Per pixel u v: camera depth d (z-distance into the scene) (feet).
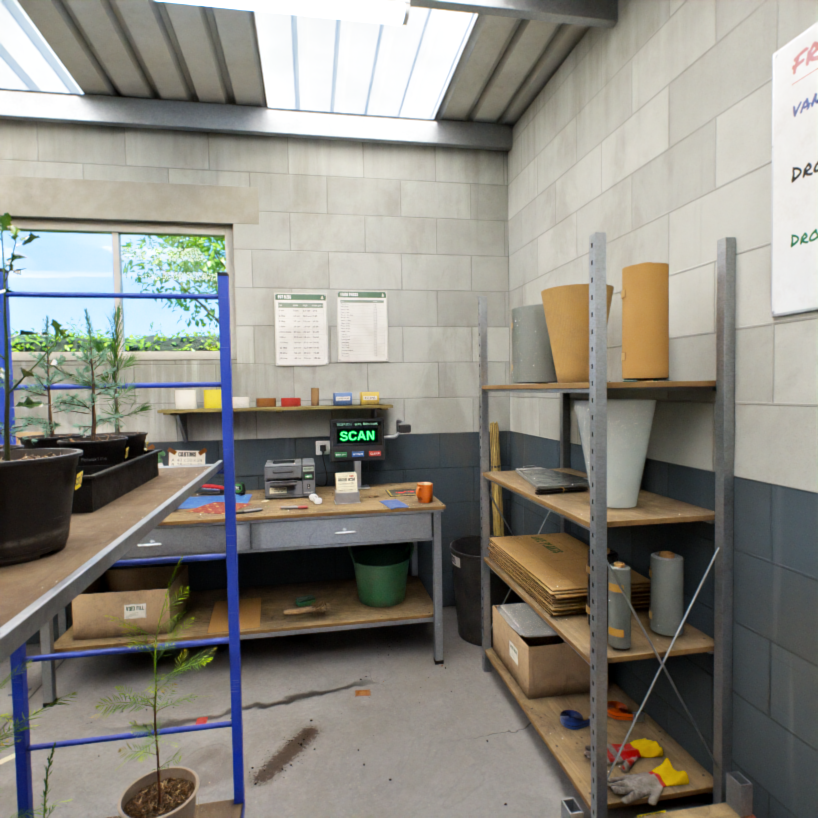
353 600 9.829
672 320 6.305
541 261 9.789
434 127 10.718
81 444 3.539
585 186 8.188
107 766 6.699
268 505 9.146
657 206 6.524
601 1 7.187
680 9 6.045
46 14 7.698
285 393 10.682
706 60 5.675
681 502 6.132
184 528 8.237
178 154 10.169
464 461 11.383
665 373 5.572
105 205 9.975
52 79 9.200
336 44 8.481
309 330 10.684
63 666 9.185
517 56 8.868
